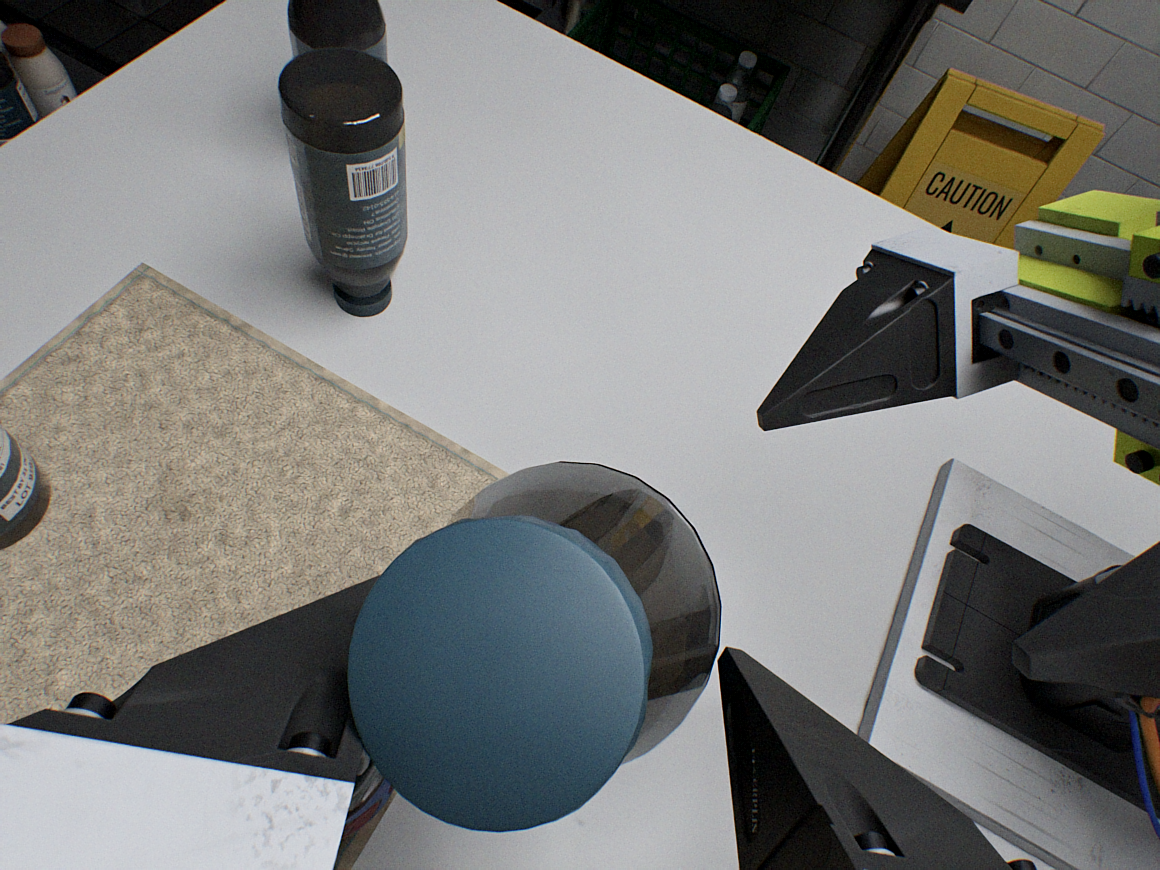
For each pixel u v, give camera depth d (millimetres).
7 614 441
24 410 500
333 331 575
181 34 694
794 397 218
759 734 149
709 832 458
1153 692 123
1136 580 126
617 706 103
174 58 678
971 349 226
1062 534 586
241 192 621
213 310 560
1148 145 1509
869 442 616
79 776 88
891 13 1543
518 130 714
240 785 93
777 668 513
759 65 1578
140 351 534
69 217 581
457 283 617
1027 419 658
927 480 609
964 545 556
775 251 700
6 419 495
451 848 430
